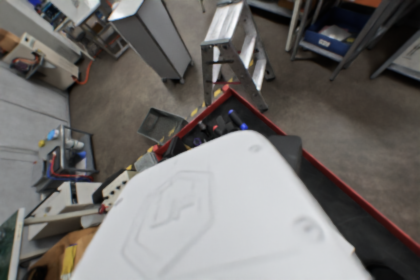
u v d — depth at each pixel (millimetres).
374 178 917
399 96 1016
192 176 61
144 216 54
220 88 1649
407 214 815
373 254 296
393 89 1043
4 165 1561
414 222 796
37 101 2450
